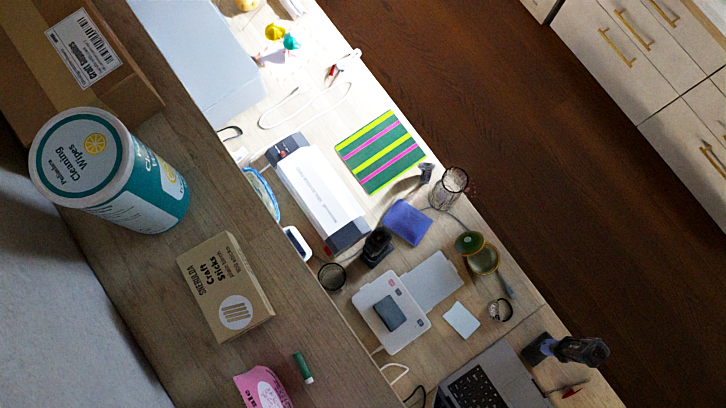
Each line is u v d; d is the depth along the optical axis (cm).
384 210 146.8
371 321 134.4
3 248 52.0
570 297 217.6
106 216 56.8
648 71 200.6
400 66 238.4
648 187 227.9
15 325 45.7
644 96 210.6
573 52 232.7
